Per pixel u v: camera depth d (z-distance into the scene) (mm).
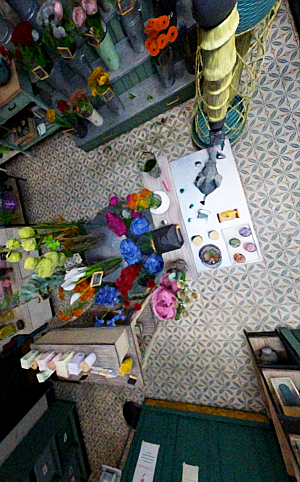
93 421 2441
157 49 1194
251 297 1640
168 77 1487
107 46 1341
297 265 1499
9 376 2412
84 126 1899
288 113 1469
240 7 571
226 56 384
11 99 1618
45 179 2547
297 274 1502
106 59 1433
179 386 1948
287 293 1535
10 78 1549
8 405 2327
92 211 2266
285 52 1456
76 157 2317
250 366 1673
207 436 1590
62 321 2565
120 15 1193
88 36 1234
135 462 1532
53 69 1414
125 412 2201
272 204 1543
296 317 1520
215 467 1373
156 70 1596
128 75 1586
